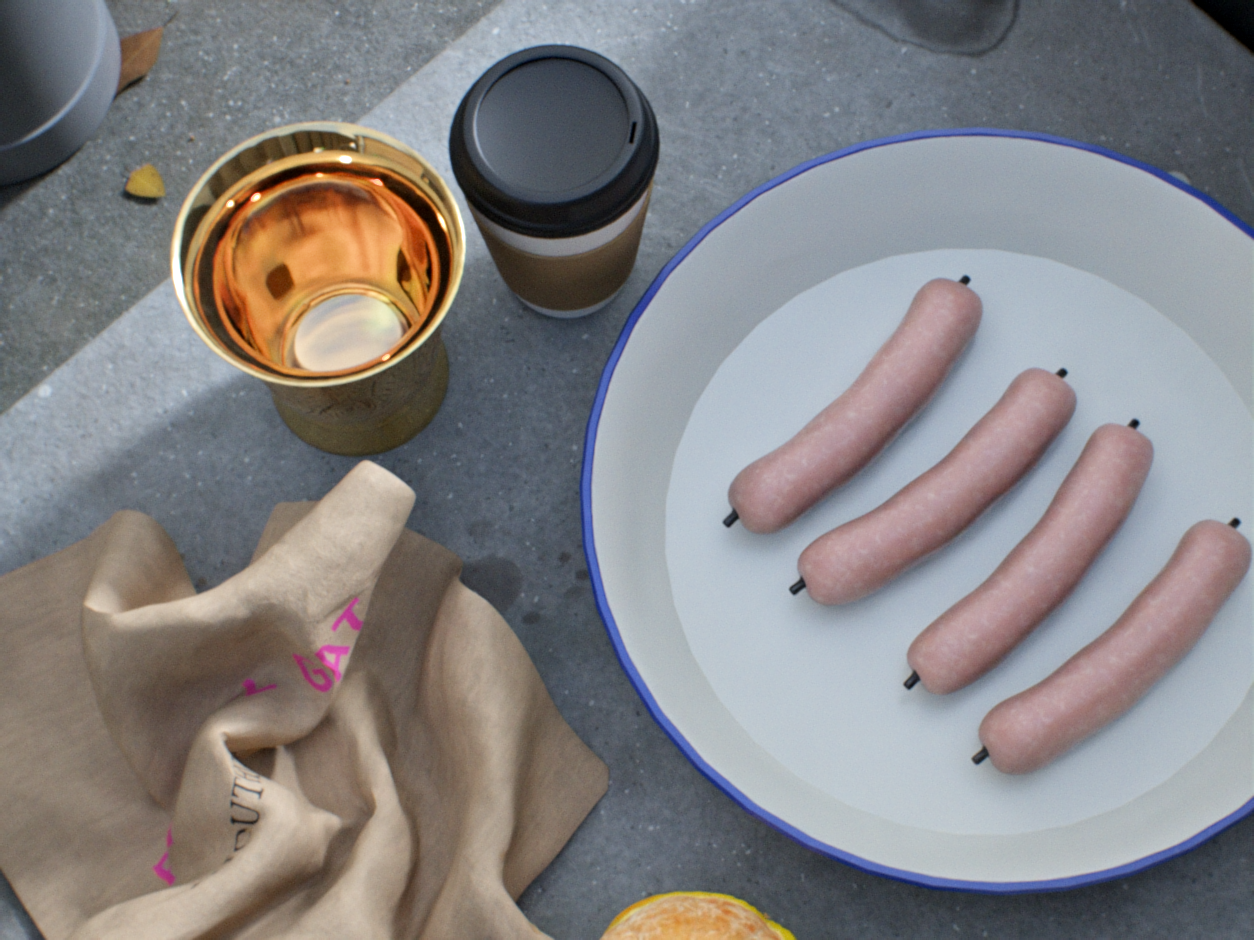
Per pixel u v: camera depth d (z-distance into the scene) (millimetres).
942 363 851
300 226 825
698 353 858
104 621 777
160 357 870
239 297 817
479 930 768
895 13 922
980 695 835
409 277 847
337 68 1938
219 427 862
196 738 789
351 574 776
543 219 780
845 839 784
